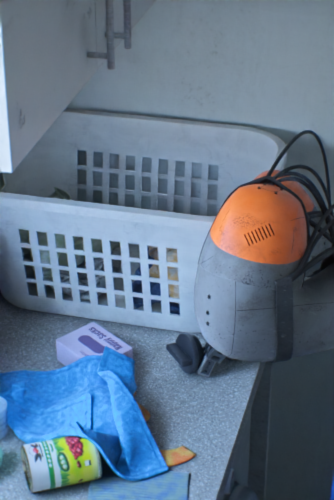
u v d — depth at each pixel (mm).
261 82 2223
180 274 2032
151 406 1933
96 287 2105
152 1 2141
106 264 2061
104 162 2334
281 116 2248
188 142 2274
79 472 1727
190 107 2287
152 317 2114
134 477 1764
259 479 2697
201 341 2095
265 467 2674
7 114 1505
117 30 1944
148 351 2069
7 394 1926
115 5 1914
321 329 1469
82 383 1954
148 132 2287
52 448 1727
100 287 2188
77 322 2149
